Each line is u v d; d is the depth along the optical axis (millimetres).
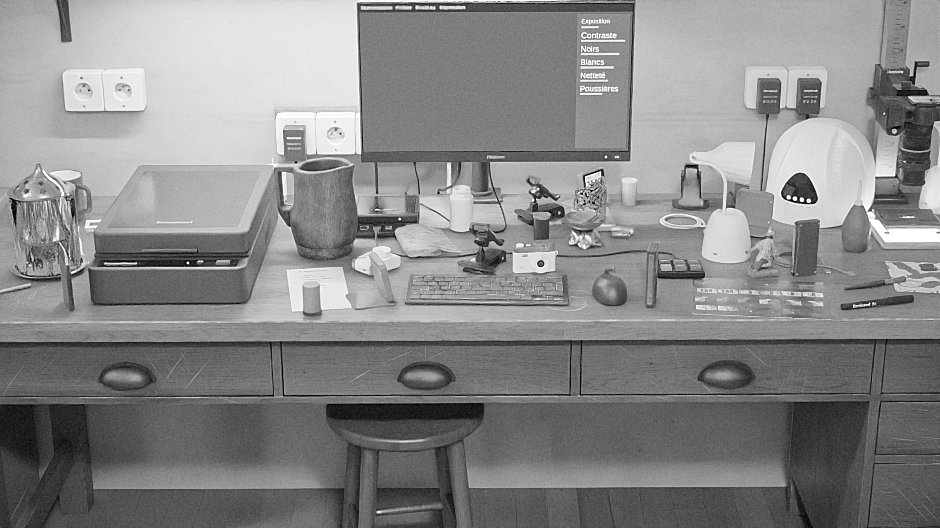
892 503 2884
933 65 3311
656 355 2777
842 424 3021
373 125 3088
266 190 3040
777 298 2796
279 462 3647
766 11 3270
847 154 3143
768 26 3281
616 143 3101
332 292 2832
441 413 3004
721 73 3317
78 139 3368
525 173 3396
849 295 2809
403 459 3644
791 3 3264
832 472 3107
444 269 2941
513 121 3085
